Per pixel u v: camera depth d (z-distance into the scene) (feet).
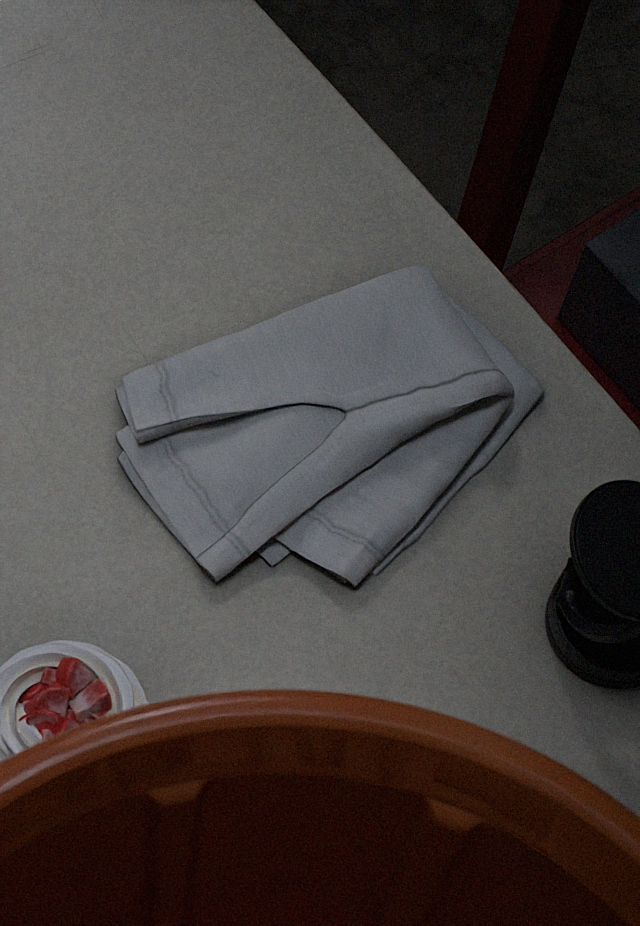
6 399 3.049
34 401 3.048
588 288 4.907
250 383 3.007
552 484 2.994
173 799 1.956
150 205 3.191
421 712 1.910
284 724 1.904
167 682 2.867
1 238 3.165
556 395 3.056
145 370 3.037
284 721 1.904
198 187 3.205
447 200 6.125
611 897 1.900
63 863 2.021
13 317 3.107
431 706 2.853
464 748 1.892
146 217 3.181
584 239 5.212
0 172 3.215
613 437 3.027
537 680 2.869
